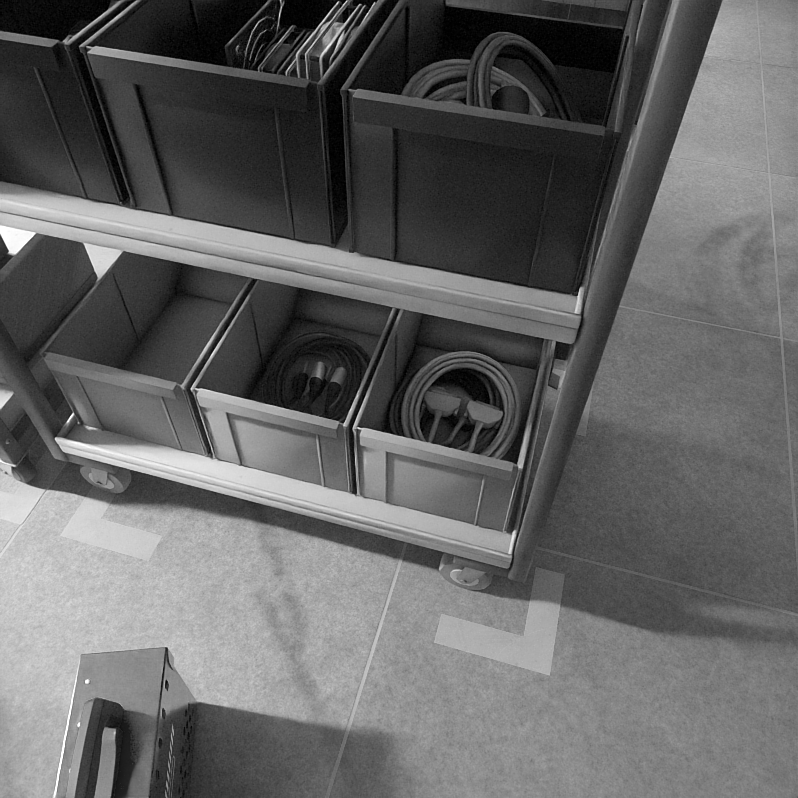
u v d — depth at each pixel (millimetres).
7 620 1058
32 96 637
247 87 559
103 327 1071
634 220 519
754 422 1310
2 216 707
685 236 1650
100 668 826
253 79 552
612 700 997
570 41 808
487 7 2358
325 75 558
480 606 1081
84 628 1052
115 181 686
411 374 1103
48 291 1157
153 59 571
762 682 1015
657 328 1460
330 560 1125
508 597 1090
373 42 594
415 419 1026
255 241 679
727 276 1564
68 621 1058
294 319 1216
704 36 417
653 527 1170
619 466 1245
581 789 926
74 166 683
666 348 1425
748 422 1309
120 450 1047
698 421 1309
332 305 1209
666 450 1267
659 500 1202
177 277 1250
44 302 1153
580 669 1023
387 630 1055
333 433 885
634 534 1161
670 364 1398
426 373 1089
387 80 648
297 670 1017
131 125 630
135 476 1219
